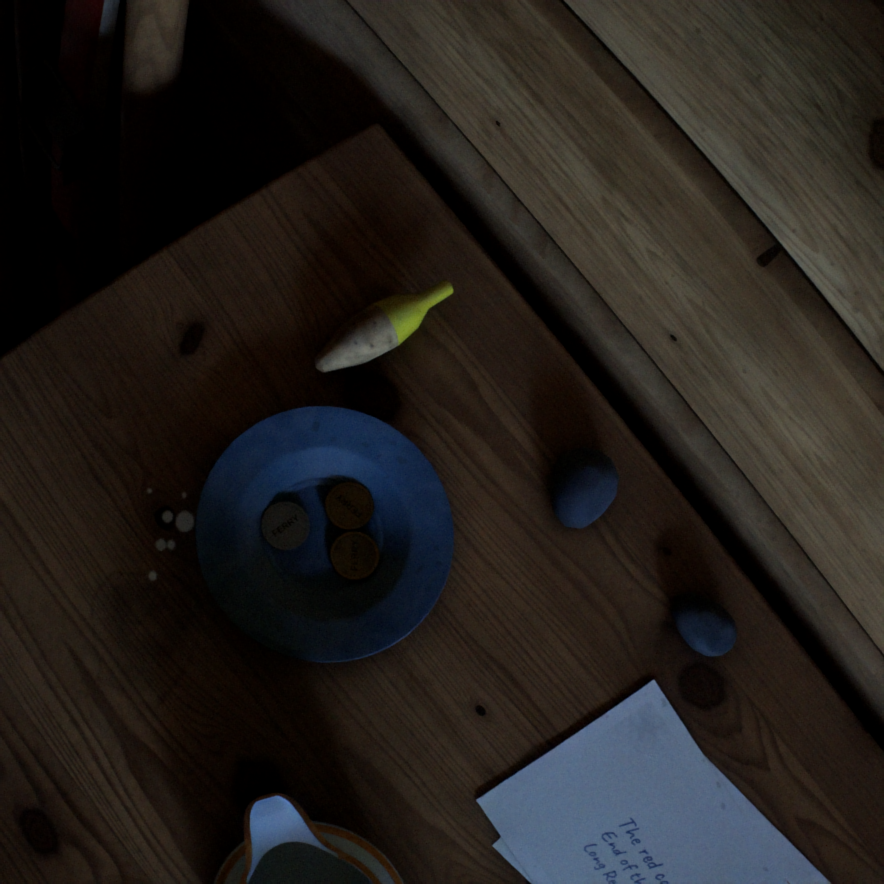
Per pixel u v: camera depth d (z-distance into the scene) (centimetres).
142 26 55.2
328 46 61.9
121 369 51.6
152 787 46.7
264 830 41.5
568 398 57.3
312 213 56.4
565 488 54.1
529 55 48.0
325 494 52.2
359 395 54.5
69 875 44.4
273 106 73.8
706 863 52.3
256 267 54.8
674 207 46.9
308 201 56.6
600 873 50.8
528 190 55.2
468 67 52.4
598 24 42.9
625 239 51.3
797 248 42.2
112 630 48.2
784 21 35.3
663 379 57.3
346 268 56.1
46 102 74.4
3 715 45.6
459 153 58.3
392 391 55.0
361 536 51.8
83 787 45.8
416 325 54.5
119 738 46.9
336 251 56.2
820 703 56.4
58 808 45.2
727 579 56.9
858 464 47.5
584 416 57.3
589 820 51.4
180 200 106.7
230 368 53.1
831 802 55.0
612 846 51.3
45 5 70.4
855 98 35.0
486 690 52.1
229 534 49.5
